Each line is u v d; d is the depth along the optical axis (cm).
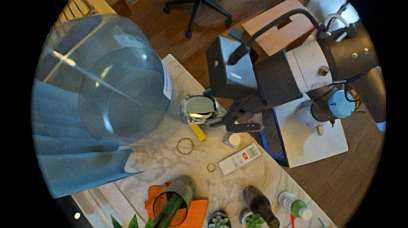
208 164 55.2
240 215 51.3
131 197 53.5
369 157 103.6
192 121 31.0
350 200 98.1
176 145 56.8
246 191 49.0
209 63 18.8
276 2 108.0
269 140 109.6
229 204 52.2
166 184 51.5
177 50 126.0
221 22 130.3
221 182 53.8
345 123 110.0
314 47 17.5
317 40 17.8
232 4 134.1
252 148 53.8
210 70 18.5
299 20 76.5
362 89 21.5
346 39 15.1
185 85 61.3
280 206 51.4
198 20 131.4
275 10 78.0
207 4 121.5
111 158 43.6
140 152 56.7
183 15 133.1
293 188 52.5
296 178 103.7
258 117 23.7
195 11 119.1
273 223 30.1
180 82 61.7
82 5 33.7
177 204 35.7
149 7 136.6
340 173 102.8
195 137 57.2
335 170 103.5
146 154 56.5
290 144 62.3
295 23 76.1
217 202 52.5
